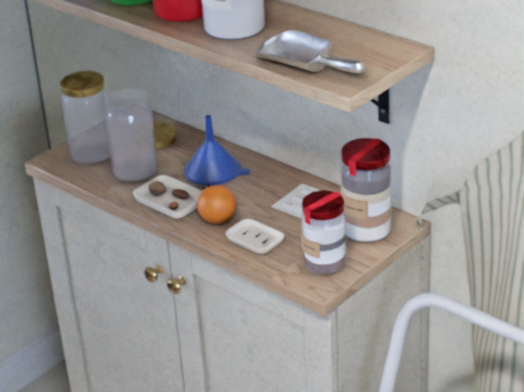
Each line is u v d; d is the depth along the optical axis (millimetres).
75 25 2839
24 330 3287
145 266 2522
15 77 2986
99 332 2763
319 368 2269
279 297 2256
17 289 3219
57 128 3077
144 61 2727
